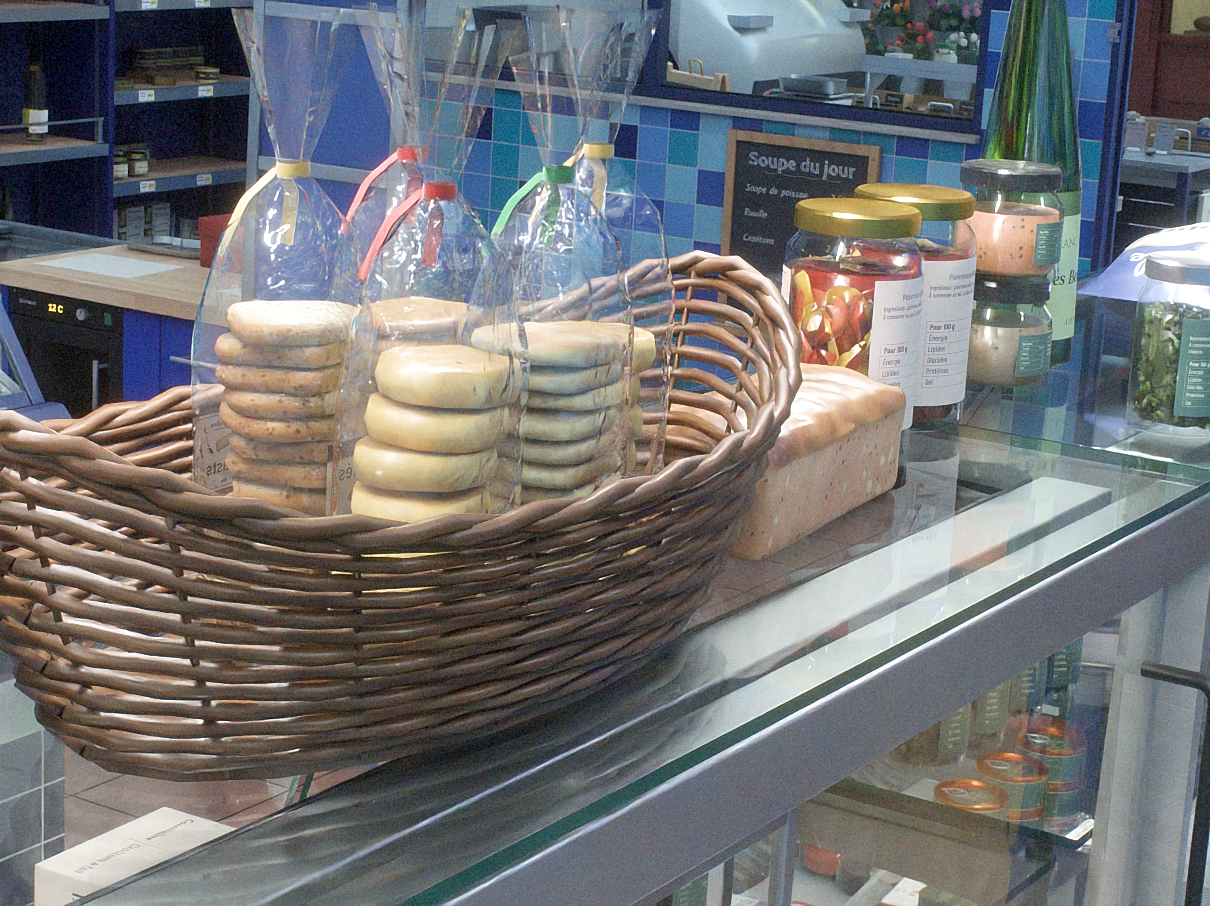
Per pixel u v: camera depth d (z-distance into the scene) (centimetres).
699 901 135.8
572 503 96.2
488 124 794.5
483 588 94.3
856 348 145.8
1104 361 973.0
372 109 478.0
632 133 766.2
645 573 103.7
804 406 130.5
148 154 812.9
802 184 736.0
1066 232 174.2
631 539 100.3
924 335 154.0
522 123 787.4
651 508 101.5
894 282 145.0
